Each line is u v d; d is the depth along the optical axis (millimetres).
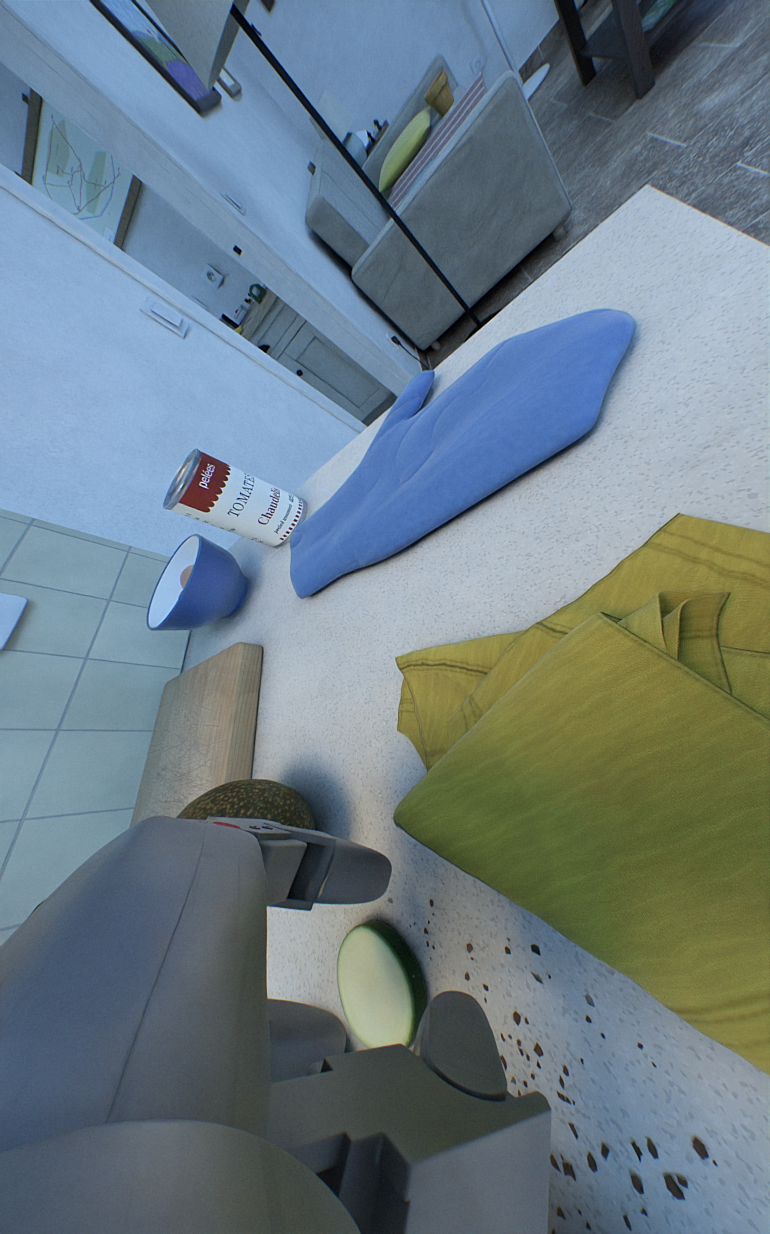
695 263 174
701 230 178
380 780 197
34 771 361
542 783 122
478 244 1710
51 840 348
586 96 2014
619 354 175
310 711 263
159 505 592
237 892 66
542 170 1504
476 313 2024
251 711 309
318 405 1094
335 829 208
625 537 153
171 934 53
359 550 264
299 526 348
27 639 401
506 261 1775
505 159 1471
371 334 1751
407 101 2324
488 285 1862
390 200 2406
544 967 123
